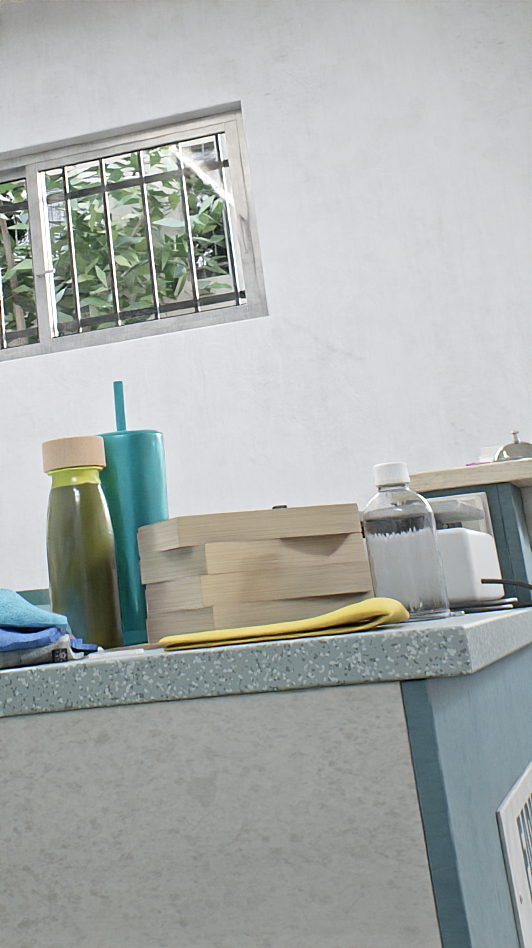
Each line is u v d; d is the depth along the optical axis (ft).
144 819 3.118
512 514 5.876
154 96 12.636
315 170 11.969
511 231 11.301
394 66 11.954
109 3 13.017
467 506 4.839
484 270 11.297
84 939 3.103
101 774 3.172
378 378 11.371
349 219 11.767
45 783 3.209
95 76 12.884
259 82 12.334
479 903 3.044
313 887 2.973
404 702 2.998
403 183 11.688
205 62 12.551
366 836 2.962
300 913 2.970
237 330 11.858
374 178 11.781
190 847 3.072
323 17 12.278
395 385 11.313
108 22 12.973
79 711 3.221
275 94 12.257
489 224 11.372
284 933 2.972
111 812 3.145
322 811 3.001
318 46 12.229
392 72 11.948
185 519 4.007
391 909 2.916
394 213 11.652
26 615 3.577
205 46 12.588
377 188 11.751
